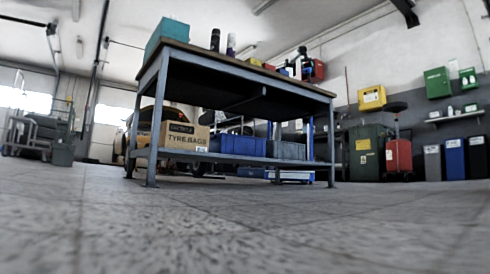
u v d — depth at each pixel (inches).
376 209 26.28
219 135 69.85
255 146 73.58
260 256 11.17
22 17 195.70
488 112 95.89
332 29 202.68
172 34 61.35
